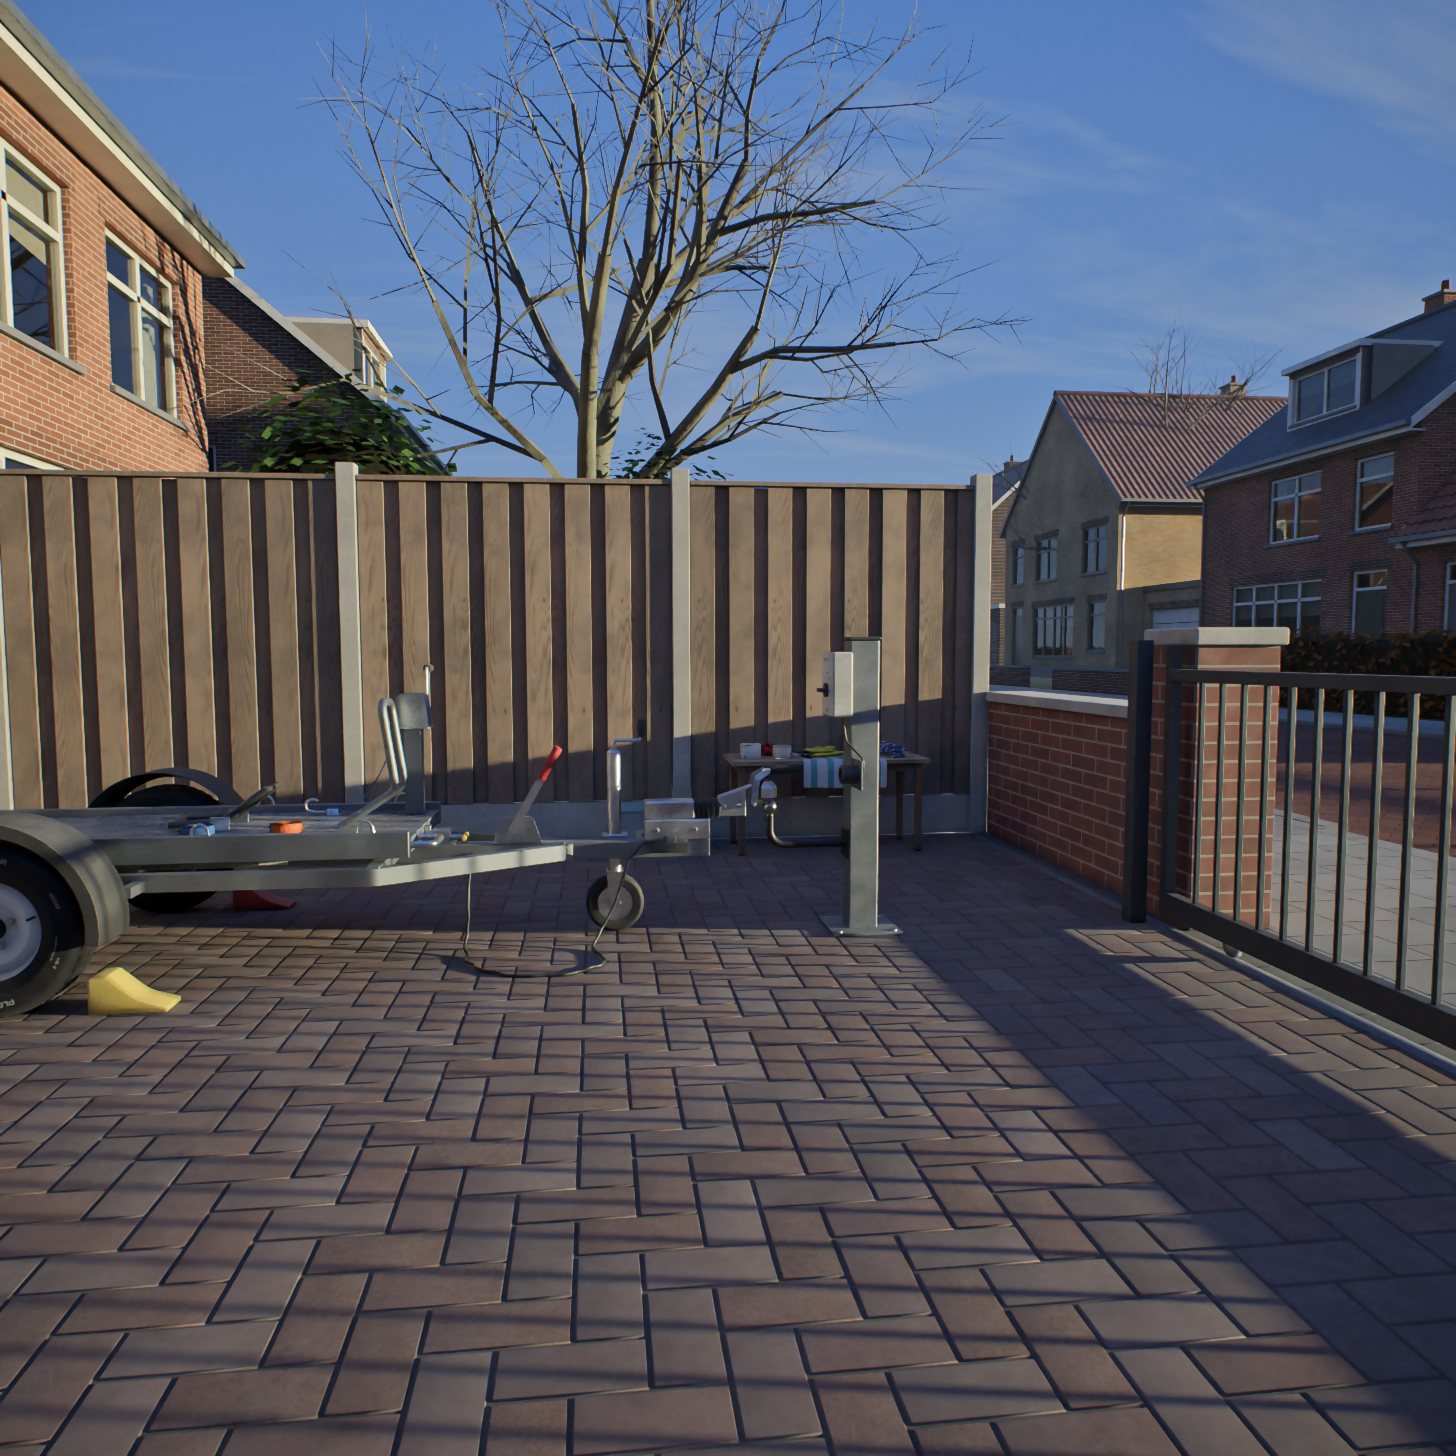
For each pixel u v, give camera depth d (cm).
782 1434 128.0
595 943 337.5
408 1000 288.0
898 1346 144.1
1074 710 445.0
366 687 511.3
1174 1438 127.4
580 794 527.7
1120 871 411.4
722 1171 192.8
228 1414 131.6
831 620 538.2
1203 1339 145.5
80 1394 135.3
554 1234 172.0
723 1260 164.5
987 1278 160.1
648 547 522.5
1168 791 354.5
